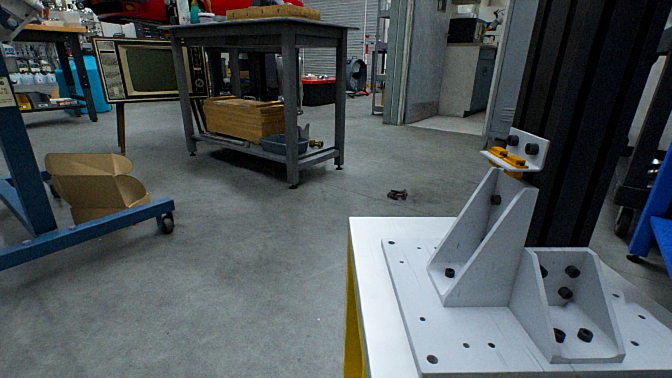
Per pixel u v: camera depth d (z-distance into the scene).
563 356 0.256
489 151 0.312
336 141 2.123
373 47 9.087
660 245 0.984
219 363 0.793
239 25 1.733
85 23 8.964
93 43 2.096
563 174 0.272
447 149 2.740
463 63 4.068
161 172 2.074
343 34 1.877
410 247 0.413
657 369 0.254
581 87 0.250
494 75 2.960
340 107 2.028
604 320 0.269
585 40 0.229
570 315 0.298
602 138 0.256
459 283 0.304
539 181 0.270
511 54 2.446
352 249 0.430
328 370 0.781
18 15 1.037
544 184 0.269
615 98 0.245
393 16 3.349
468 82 4.095
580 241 0.291
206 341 0.853
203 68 2.531
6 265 0.961
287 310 0.964
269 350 0.831
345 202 1.694
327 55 10.076
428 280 0.352
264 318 0.932
